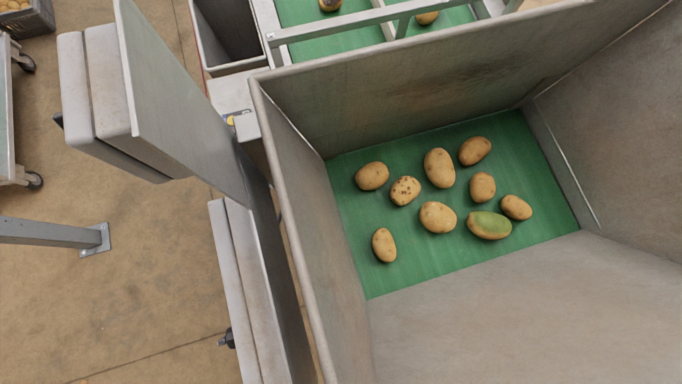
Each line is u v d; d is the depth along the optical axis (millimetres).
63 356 1360
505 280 645
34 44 1766
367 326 585
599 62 633
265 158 443
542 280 622
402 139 794
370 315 638
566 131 727
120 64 196
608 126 643
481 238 734
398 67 461
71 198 1543
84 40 202
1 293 1417
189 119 257
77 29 1803
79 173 1578
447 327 568
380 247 672
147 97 191
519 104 797
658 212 596
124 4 196
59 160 1592
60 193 1548
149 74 204
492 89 649
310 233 407
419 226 736
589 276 605
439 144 795
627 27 562
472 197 736
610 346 470
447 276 695
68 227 1315
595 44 590
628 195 637
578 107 690
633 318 504
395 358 533
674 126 547
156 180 262
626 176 633
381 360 535
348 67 424
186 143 234
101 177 1577
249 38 1022
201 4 856
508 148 799
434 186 764
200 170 248
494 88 647
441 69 505
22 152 1596
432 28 890
